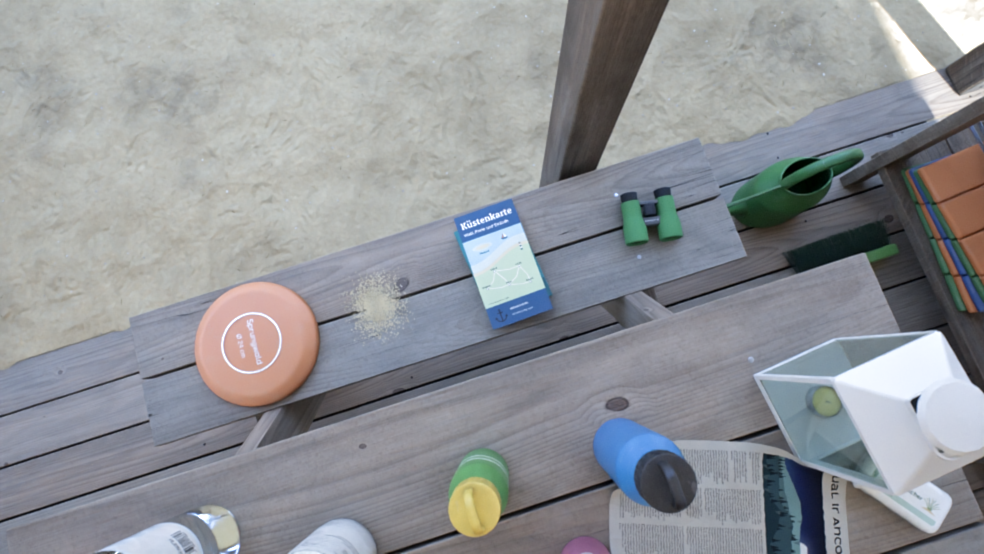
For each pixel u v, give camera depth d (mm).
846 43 1543
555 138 1007
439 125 1544
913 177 1262
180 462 1429
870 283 684
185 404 985
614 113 857
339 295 1009
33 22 1642
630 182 1027
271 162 1541
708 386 670
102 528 665
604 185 1028
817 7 1563
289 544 655
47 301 1496
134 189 1541
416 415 675
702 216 1012
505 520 652
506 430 669
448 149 1531
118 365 1456
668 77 1544
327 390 981
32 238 1529
